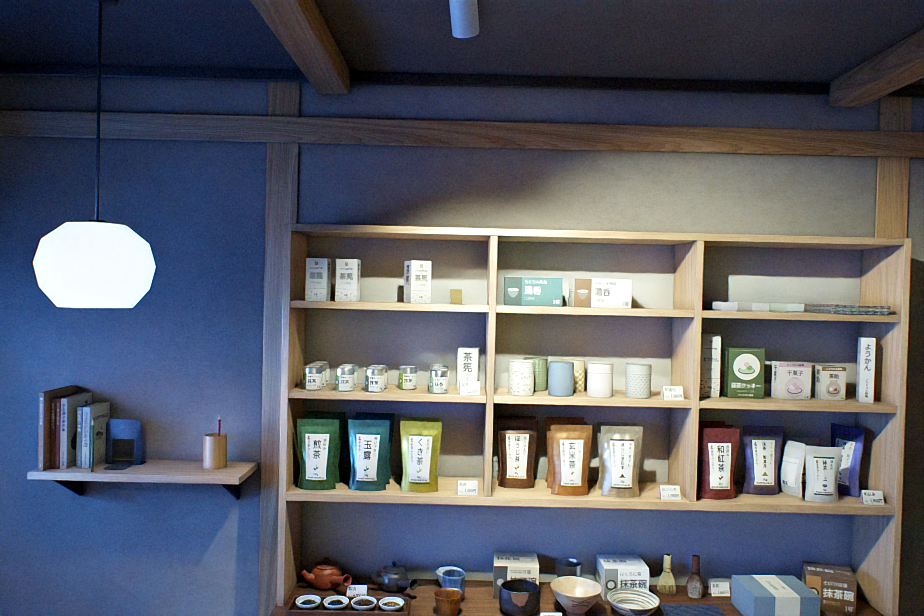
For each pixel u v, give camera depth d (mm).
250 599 2382
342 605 2090
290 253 2122
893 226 2351
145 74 2329
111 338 2366
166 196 2358
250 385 2369
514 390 2161
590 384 2176
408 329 2355
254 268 2362
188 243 2361
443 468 2363
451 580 2172
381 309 2130
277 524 2370
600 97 2351
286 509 2148
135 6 1833
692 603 2231
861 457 2225
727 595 2293
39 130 2339
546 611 2150
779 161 2355
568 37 1978
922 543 2377
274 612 2099
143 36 2053
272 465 2367
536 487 2255
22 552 2379
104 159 2356
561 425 2180
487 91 2351
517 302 2185
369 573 2370
